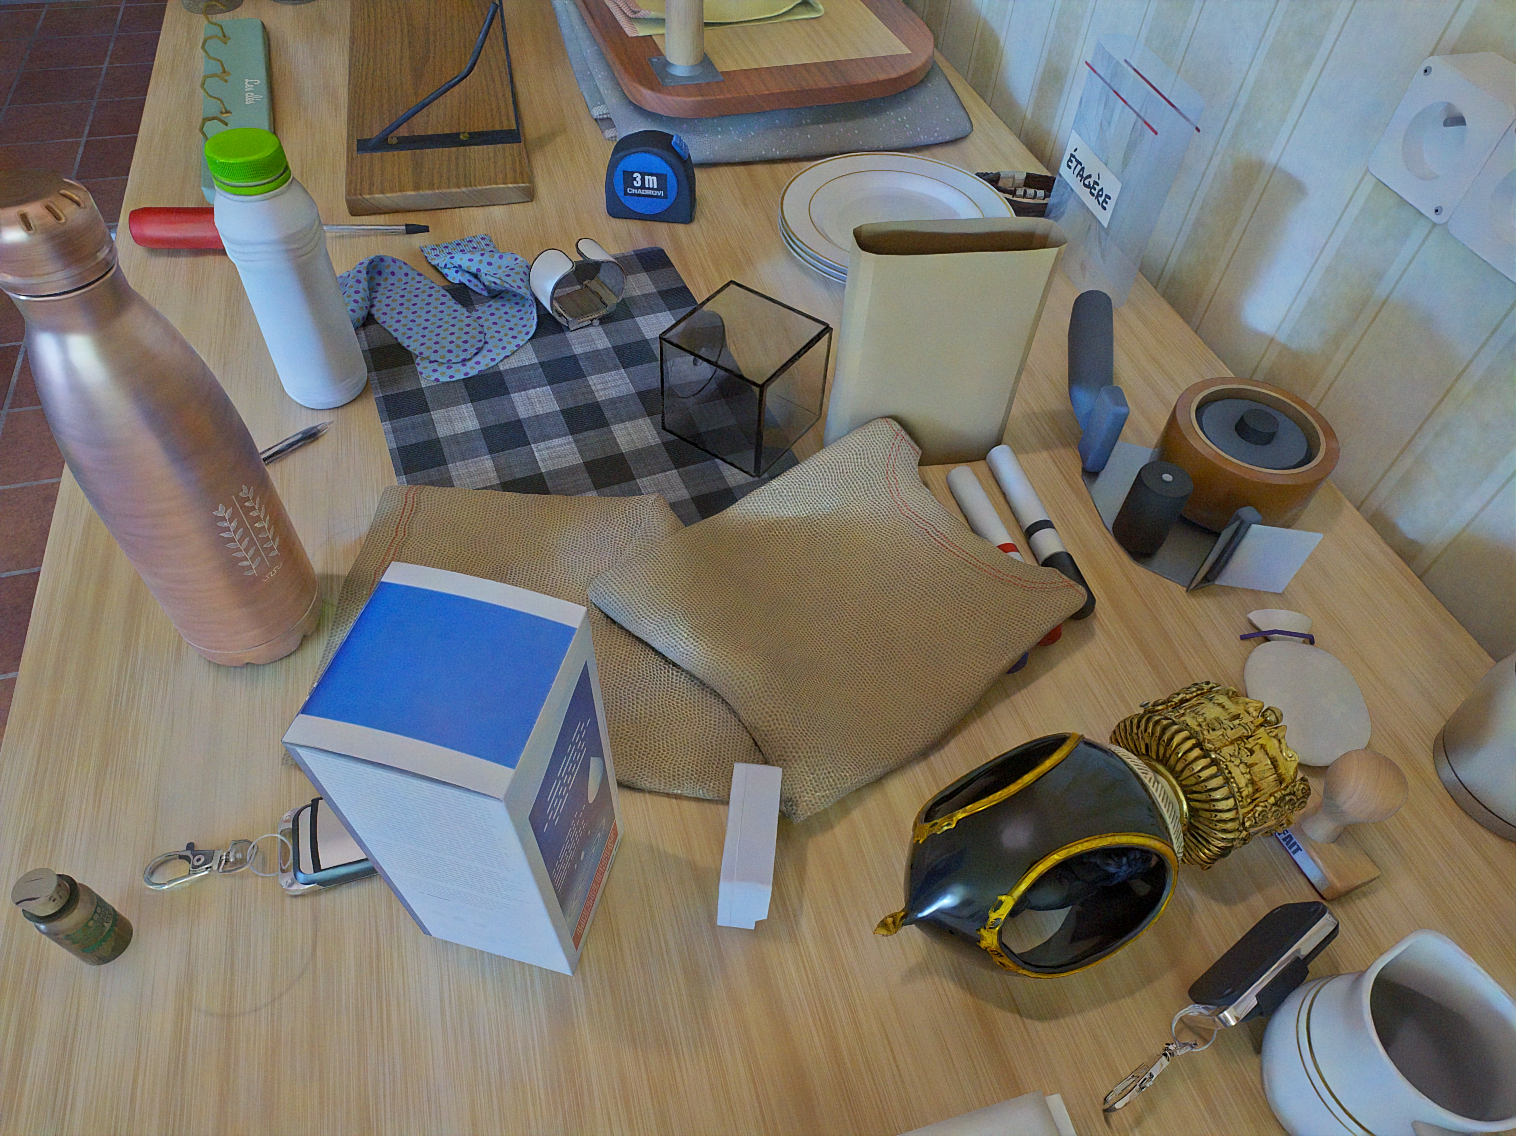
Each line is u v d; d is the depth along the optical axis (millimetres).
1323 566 609
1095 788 399
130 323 376
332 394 639
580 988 425
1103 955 406
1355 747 504
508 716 295
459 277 741
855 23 958
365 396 662
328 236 781
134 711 500
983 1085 409
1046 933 452
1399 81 585
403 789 293
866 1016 424
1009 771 467
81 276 352
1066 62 893
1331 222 649
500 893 354
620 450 638
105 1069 395
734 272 780
